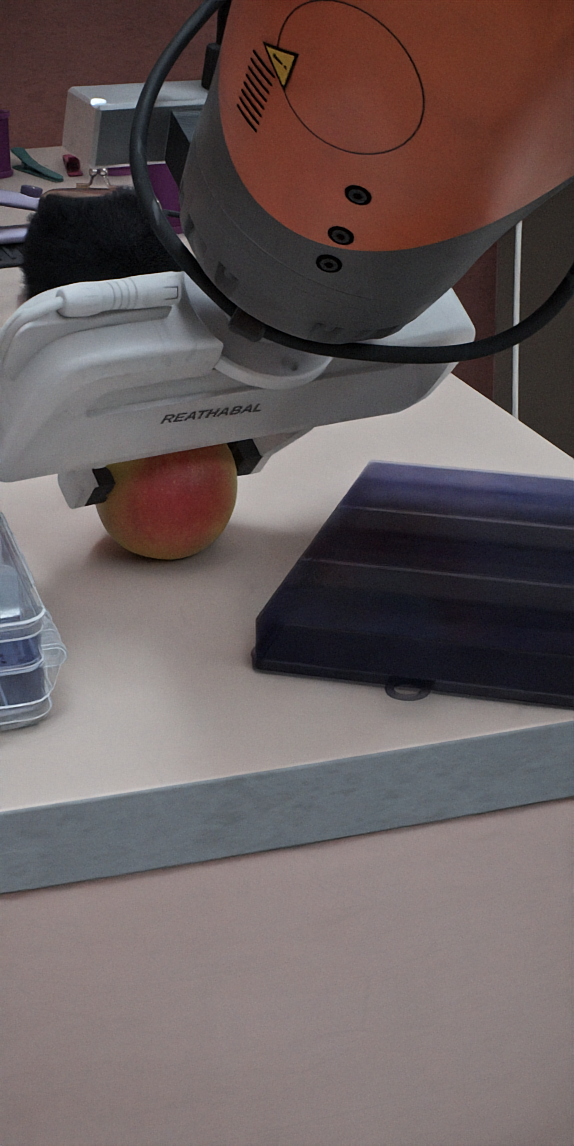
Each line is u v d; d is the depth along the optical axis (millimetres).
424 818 561
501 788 564
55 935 546
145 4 2870
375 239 495
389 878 572
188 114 604
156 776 534
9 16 2817
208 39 2925
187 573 682
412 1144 630
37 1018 558
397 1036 604
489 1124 637
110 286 551
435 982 598
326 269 512
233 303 567
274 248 514
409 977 594
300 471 791
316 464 799
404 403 686
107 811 527
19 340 548
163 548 678
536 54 414
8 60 2849
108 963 556
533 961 607
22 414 569
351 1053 602
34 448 589
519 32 411
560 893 596
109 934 551
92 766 540
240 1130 603
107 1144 590
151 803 530
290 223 502
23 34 2837
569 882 595
